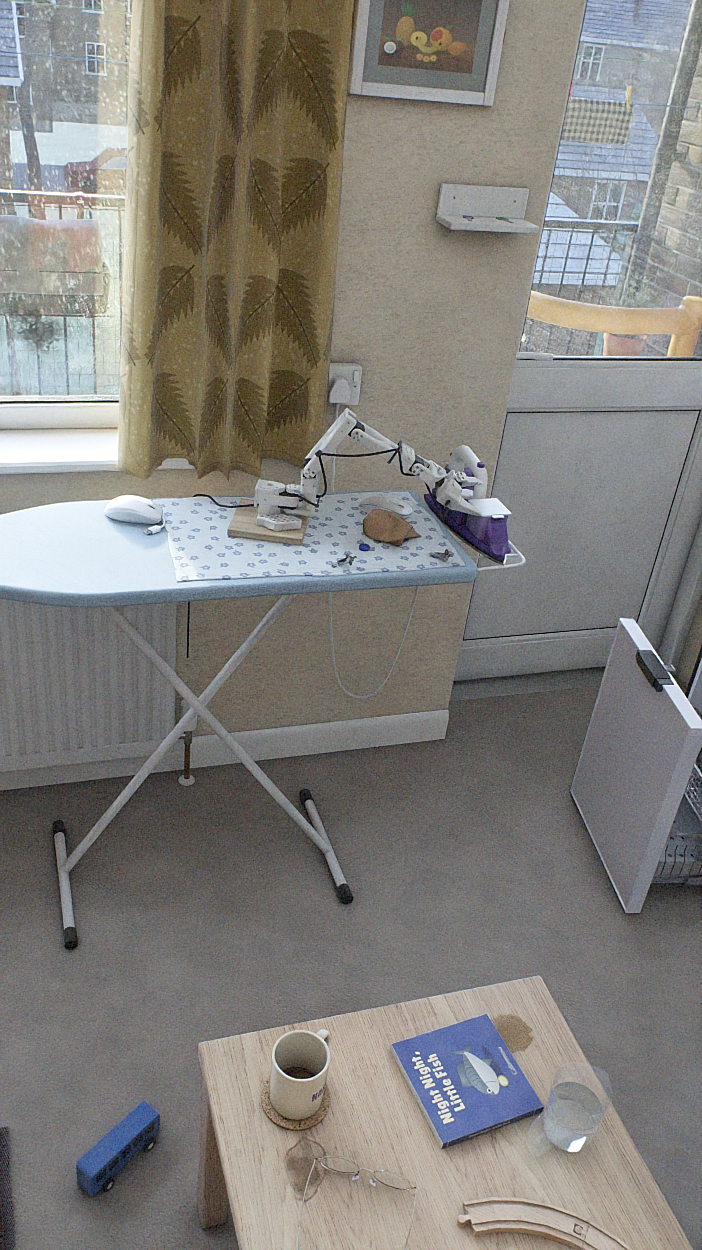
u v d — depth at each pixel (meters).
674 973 2.323
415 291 2.230
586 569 3.140
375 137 2.033
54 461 2.159
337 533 2.054
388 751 2.896
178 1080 1.976
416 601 2.689
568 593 3.171
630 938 2.398
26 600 1.769
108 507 2.001
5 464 2.128
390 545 2.033
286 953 2.260
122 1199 1.776
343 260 2.147
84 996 2.114
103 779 2.677
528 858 2.589
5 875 2.367
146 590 1.797
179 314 2.073
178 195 1.948
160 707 2.508
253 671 2.655
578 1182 1.425
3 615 2.245
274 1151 1.419
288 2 1.742
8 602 2.237
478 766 2.880
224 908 2.350
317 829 2.569
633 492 3.032
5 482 2.189
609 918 2.445
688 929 2.441
